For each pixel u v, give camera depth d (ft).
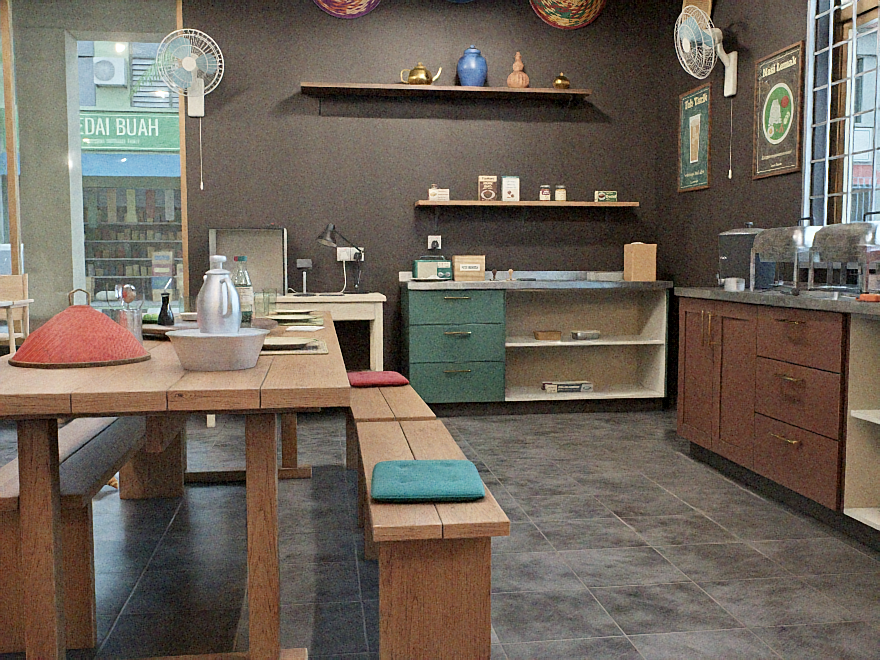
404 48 19.134
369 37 19.010
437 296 17.893
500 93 18.887
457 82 19.355
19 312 17.896
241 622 7.970
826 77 13.634
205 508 11.619
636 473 13.475
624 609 8.251
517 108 19.589
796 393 11.074
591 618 8.046
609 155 19.971
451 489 6.697
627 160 20.040
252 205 18.945
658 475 13.349
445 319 17.954
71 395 5.549
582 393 18.968
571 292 20.034
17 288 17.854
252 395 5.710
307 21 18.801
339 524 10.909
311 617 8.078
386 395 11.939
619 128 19.954
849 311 9.813
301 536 10.439
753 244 12.847
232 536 10.443
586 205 19.245
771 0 14.949
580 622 7.958
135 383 5.938
